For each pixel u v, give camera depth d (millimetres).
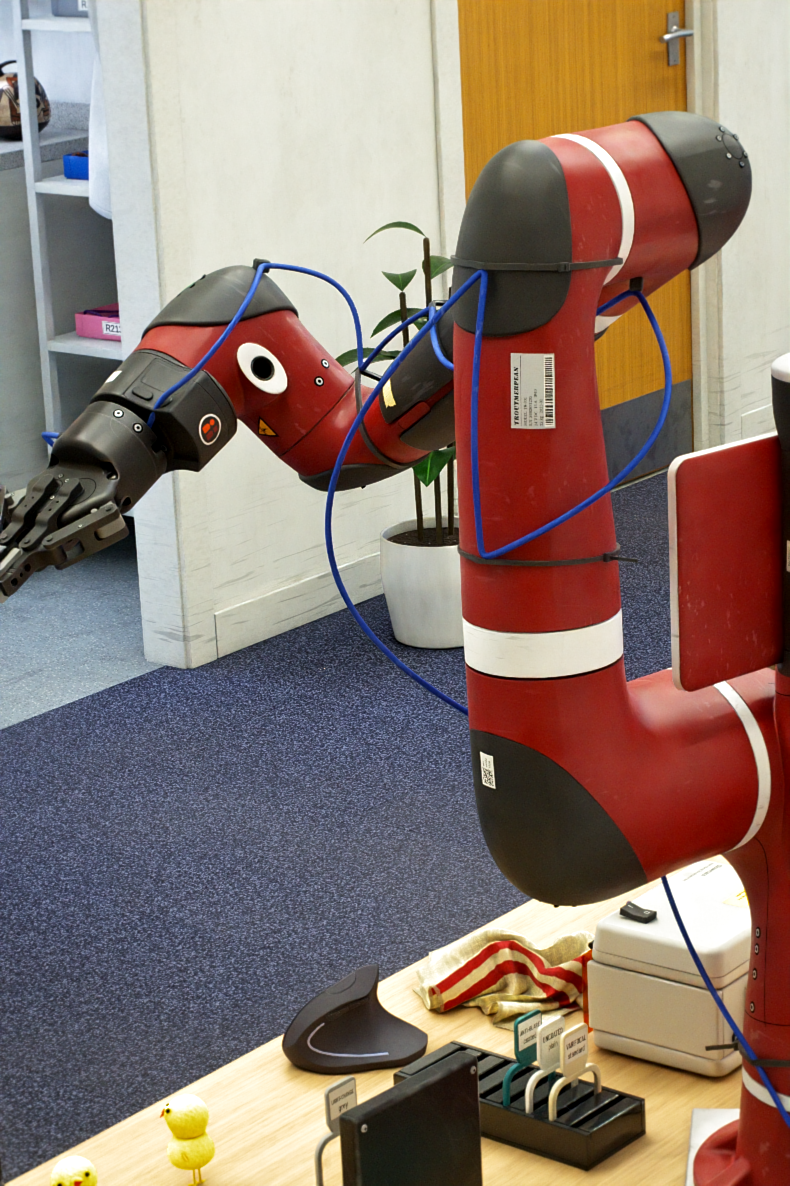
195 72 5699
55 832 5088
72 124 6766
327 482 2348
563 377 1954
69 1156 2337
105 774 5353
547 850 2035
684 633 2038
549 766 2015
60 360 6686
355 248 6134
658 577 6367
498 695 2015
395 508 6355
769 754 2111
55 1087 4145
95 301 6745
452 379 2231
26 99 6383
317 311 6070
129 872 4897
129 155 5664
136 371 2272
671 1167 2273
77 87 6758
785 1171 2159
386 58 6125
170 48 5617
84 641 6122
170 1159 2260
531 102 6612
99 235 6725
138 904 4765
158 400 2241
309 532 6149
